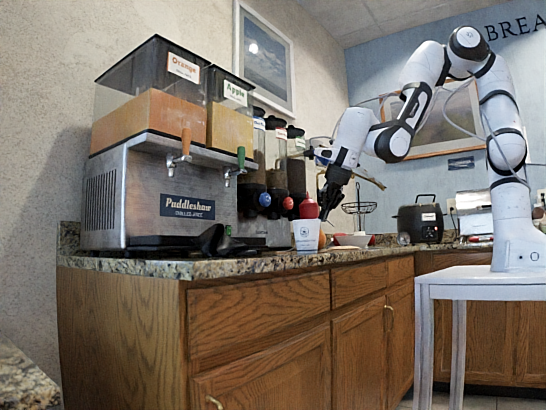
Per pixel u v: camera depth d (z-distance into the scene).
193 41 1.431
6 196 0.797
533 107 1.988
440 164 2.388
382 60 2.728
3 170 0.794
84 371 0.747
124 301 0.637
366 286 1.156
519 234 0.754
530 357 1.419
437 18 2.412
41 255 0.864
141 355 0.590
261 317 0.671
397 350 1.436
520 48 2.042
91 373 0.722
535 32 1.971
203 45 1.481
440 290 0.775
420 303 0.809
